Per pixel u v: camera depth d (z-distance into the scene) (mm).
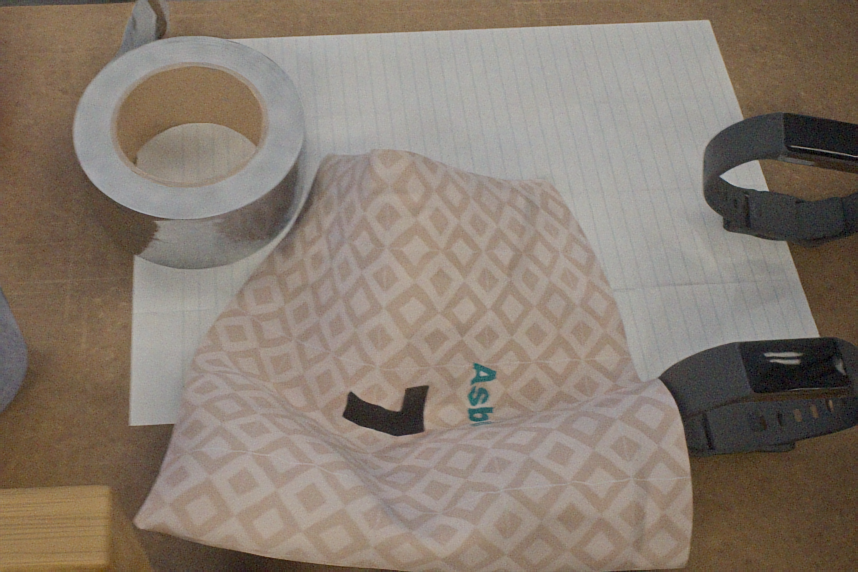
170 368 431
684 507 361
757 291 451
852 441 416
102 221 456
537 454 362
